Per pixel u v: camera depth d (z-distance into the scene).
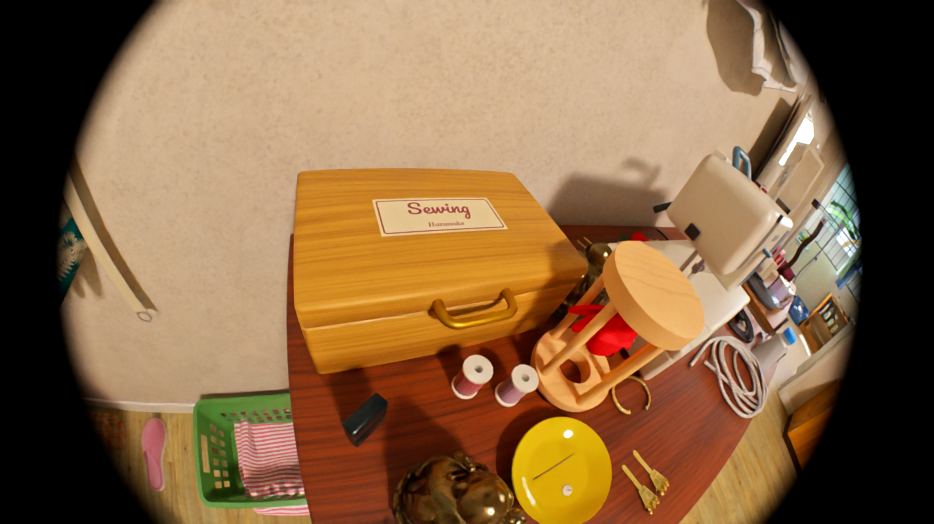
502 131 0.360
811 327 2.215
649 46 0.302
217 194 0.279
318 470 0.188
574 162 0.440
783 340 0.363
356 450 0.210
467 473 0.179
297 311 0.172
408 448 0.224
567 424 0.257
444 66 0.274
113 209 0.209
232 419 0.709
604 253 0.325
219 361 0.518
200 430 0.520
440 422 0.247
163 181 0.231
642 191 0.562
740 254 0.216
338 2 0.190
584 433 0.253
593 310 0.252
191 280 0.346
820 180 1.058
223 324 0.441
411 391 0.261
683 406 0.314
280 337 0.527
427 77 0.278
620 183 0.517
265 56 0.200
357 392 0.246
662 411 0.303
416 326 0.236
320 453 0.199
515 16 0.247
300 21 0.190
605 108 0.374
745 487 0.834
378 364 0.267
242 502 0.440
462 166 0.384
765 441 1.061
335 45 0.221
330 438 0.210
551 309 0.319
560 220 0.542
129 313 0.323
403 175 0.304
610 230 0.578
